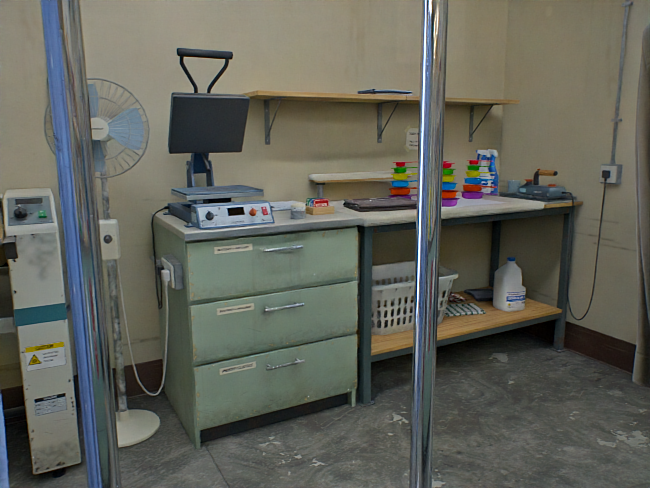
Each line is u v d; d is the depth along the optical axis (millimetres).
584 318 3026
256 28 2584
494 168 3303
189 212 2142
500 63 3334
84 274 390
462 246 3434
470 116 3286
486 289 3406
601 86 2806
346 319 2368
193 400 2112
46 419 1905
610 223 2834
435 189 530
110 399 418
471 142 3328
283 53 2667
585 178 2938
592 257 2946
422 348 561
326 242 2256
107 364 412
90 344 400
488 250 3548
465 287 3505
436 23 500
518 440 2204
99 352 405
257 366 2199
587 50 2856
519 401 2528
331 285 2304
